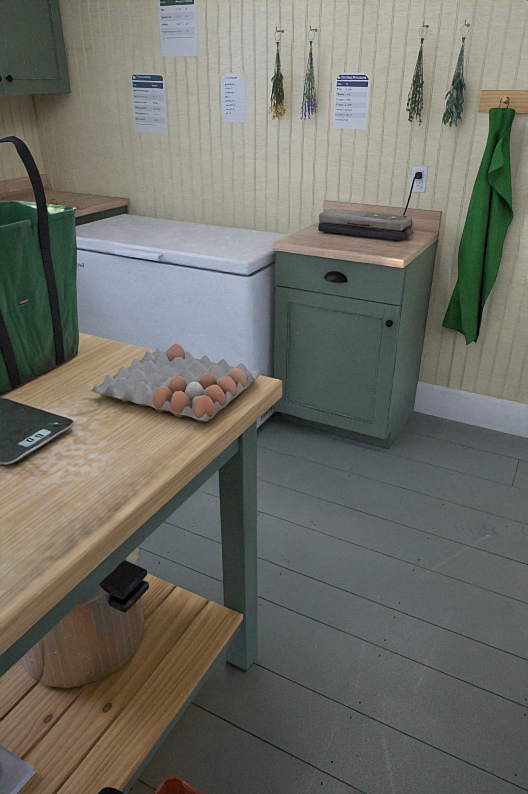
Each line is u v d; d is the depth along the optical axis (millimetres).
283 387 2774
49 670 1357
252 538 1516
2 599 779
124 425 1174
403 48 2423
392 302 2348
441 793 1420
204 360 1373
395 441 2814
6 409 1192
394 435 2790
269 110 2789
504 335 2713
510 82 2300
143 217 3166
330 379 2643
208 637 1525
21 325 1279
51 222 1294
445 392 2952
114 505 953
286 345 2669
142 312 2777
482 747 1520
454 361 2877
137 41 2956
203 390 1217
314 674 1704
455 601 1947
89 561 871
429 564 2096
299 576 2042
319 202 2862
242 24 2684
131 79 3059
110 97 3162
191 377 1302
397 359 2495
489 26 2257
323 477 2554
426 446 2777
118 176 3352
